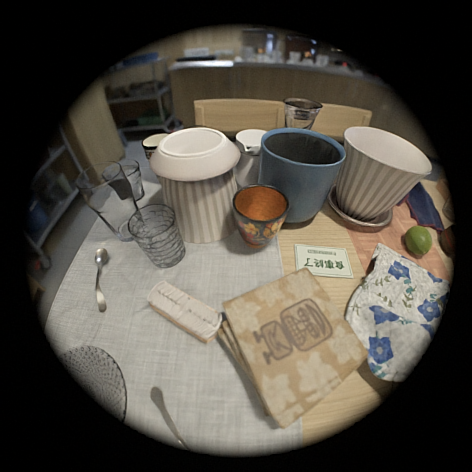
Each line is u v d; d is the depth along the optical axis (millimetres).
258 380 206
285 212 303
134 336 278
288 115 387
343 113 827
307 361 219
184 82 1697
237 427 209
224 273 350
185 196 325
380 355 241
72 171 1556
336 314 256
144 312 302
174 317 273
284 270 357
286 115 393
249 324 247
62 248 1259
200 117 835
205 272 351
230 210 382
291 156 433
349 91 1716
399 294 314
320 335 238
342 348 227
